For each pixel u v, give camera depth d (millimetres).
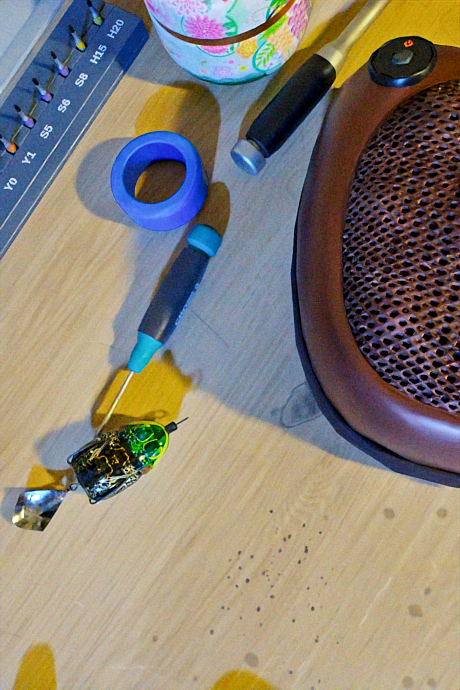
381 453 279
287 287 339
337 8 368
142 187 367
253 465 323
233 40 321
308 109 348
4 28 408
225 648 308
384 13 362
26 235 374
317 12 370
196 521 323
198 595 315
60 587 328
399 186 247
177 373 340
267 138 341
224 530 319
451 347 230
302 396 326
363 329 246
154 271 355
